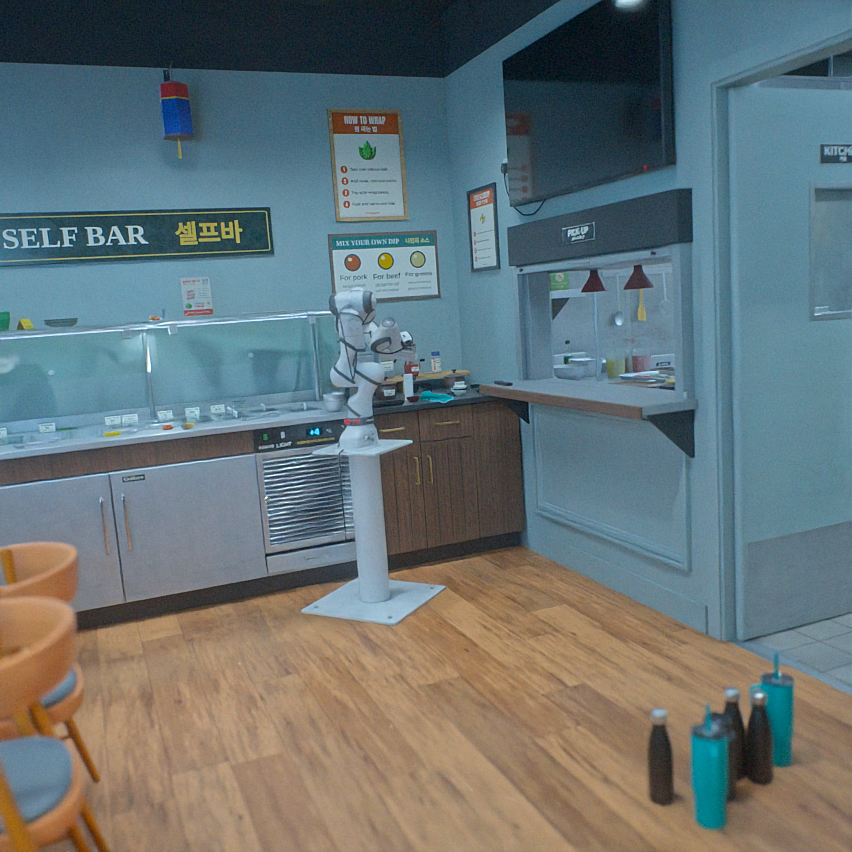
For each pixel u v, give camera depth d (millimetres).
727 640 3333
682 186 3241
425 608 3920
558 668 3195
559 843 2177
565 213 4007
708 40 3025
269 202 4724
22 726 1998
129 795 2539
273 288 4785
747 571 3268
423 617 3809
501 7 4324
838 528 3426
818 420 3321
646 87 3236
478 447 4561
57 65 4254
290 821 2352
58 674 1713
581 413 4038
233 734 2865
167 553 3995
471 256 4941
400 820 2322
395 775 2546
